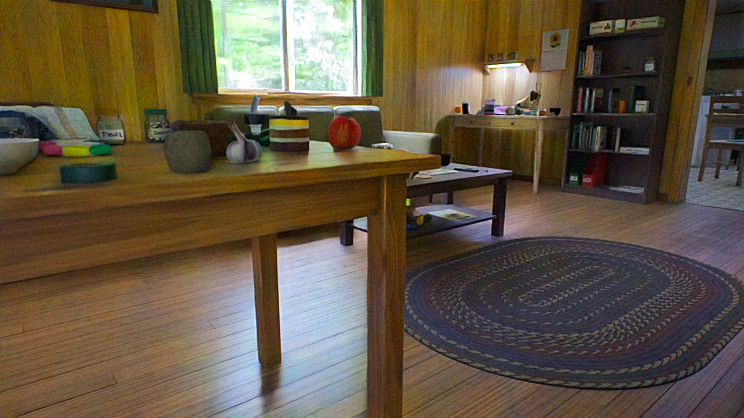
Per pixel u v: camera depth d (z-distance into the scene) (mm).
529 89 5053
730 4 7082
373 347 1015
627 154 4086
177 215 685
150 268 2422
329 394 1374
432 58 4936
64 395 1364
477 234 3084
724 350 1631
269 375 1468
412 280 2251
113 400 1343
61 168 586
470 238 2990
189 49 3315
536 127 4380
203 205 707
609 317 1866
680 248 2800
